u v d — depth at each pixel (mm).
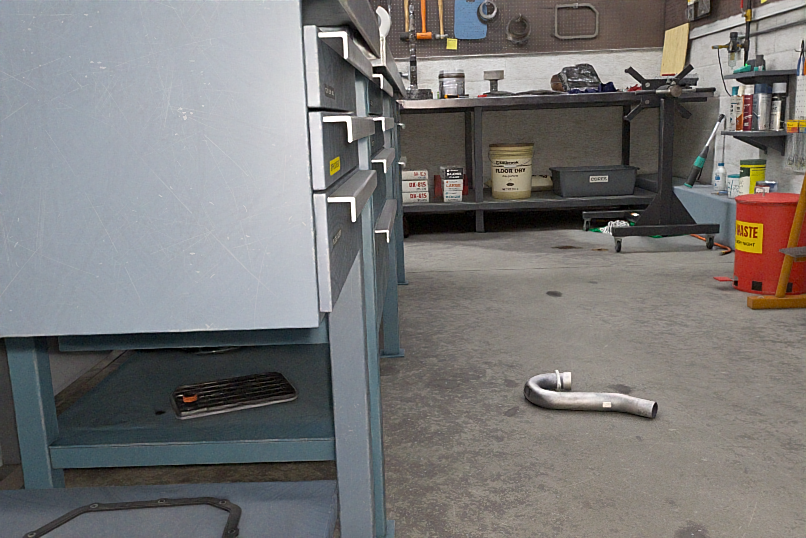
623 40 5878
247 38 646
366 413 1105
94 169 669
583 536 1404
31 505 1132
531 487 1594
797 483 1578
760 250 3135
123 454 1394
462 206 5046
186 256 682
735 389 2109
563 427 1891
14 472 1441
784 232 3084
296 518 1063
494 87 5330
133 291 689
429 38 5852
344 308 1075
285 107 656
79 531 1053
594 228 5091
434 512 1507
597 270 3753
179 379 1729
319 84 656
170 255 682
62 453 1396
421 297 3318
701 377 2211
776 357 2365
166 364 1842
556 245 4508
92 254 683
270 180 668
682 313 2908
